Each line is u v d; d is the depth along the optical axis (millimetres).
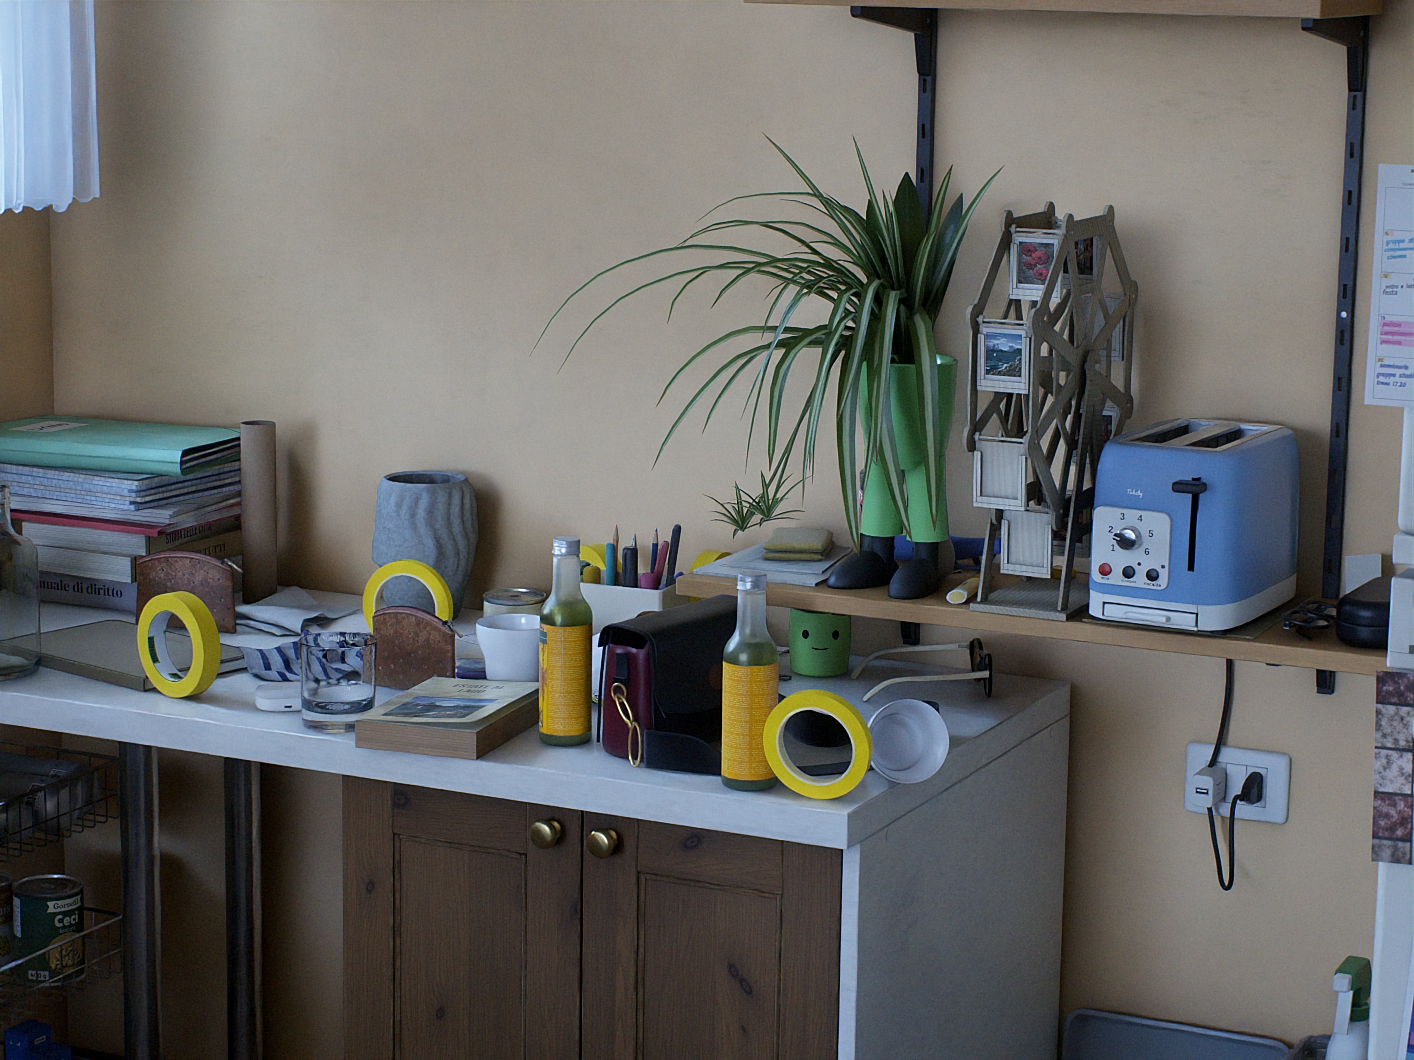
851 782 3150
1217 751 3606
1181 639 3337
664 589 3654
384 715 3340
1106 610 3354
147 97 4117
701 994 3260
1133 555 3326
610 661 3296
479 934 3367
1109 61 3551
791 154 3737
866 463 3414
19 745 4061
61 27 3820
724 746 3196
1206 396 3564
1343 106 3445
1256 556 3352
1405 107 3416
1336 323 3475
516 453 3964
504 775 3283
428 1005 3410
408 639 3555
